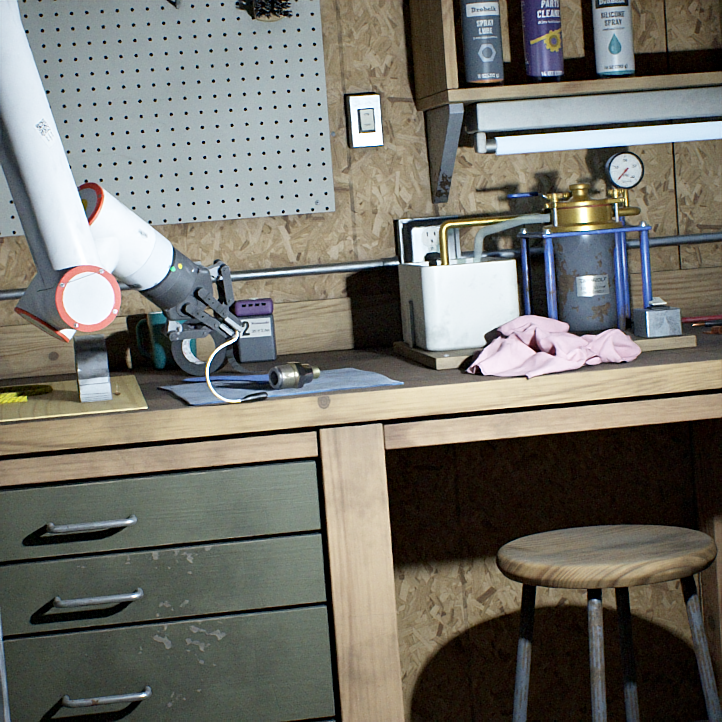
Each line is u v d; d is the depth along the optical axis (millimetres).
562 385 2623
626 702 3001
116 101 3224
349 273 3336
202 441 2580
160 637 2590
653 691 3478
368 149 3326
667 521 3458
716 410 2689
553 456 3417
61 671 2573
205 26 3238
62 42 3204
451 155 3224
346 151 3320
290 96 3269
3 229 3211
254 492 2595
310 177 3284
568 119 3152
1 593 2553
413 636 3401
